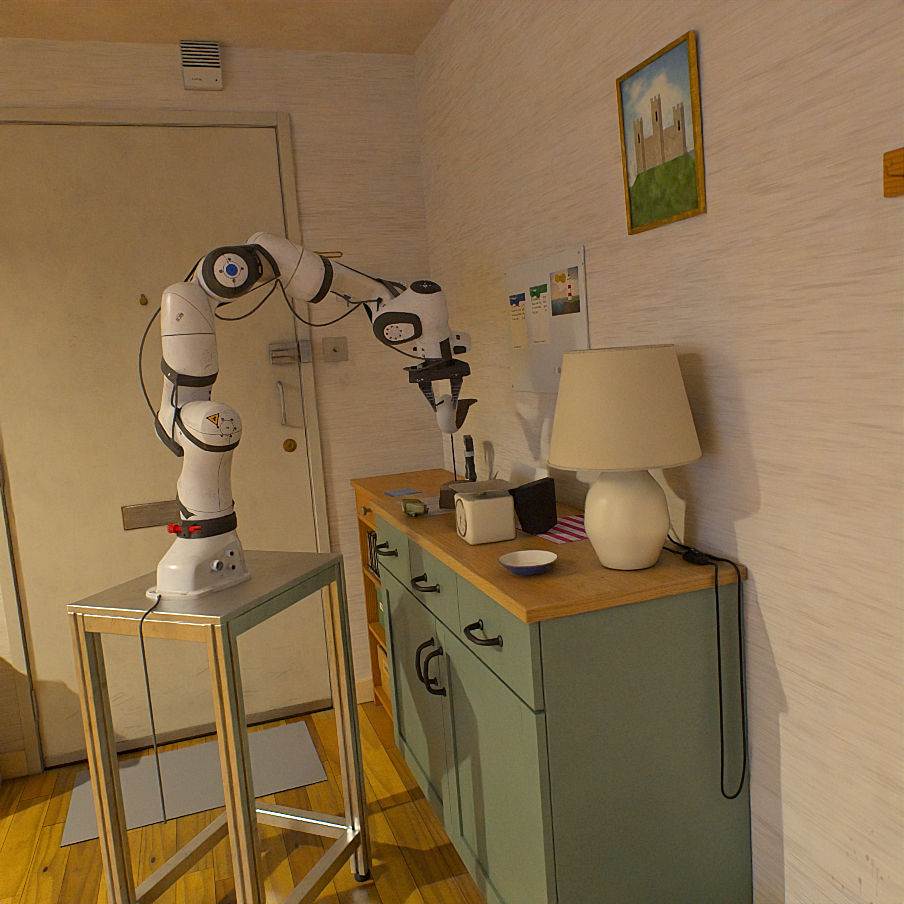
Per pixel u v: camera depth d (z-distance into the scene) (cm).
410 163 281.8
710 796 141.3
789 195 119.3
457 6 234.8
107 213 252.2
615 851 135.8
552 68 184.3
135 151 253.2
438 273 278.6
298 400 276.9
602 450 131.0
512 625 133.7
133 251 255.7
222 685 148.6
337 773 245.5
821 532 120.7
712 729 140.0
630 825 136.3
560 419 138.5
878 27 101.7
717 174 134.1
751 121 125.1
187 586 161.1
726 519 142.1
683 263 145.6
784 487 127.2
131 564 264.2
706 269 139.6
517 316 216.4
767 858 141.7
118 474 260.4
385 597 226.3
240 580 168.5
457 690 171.4
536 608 125.3
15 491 251.1
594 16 164.8
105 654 264.2
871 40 102.9
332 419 281.3
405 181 281.8
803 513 123.9
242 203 265.0
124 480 261.1
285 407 275.7
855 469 113.2
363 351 282.6
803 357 120.2
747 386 132.9
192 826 223.1
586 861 134.1
